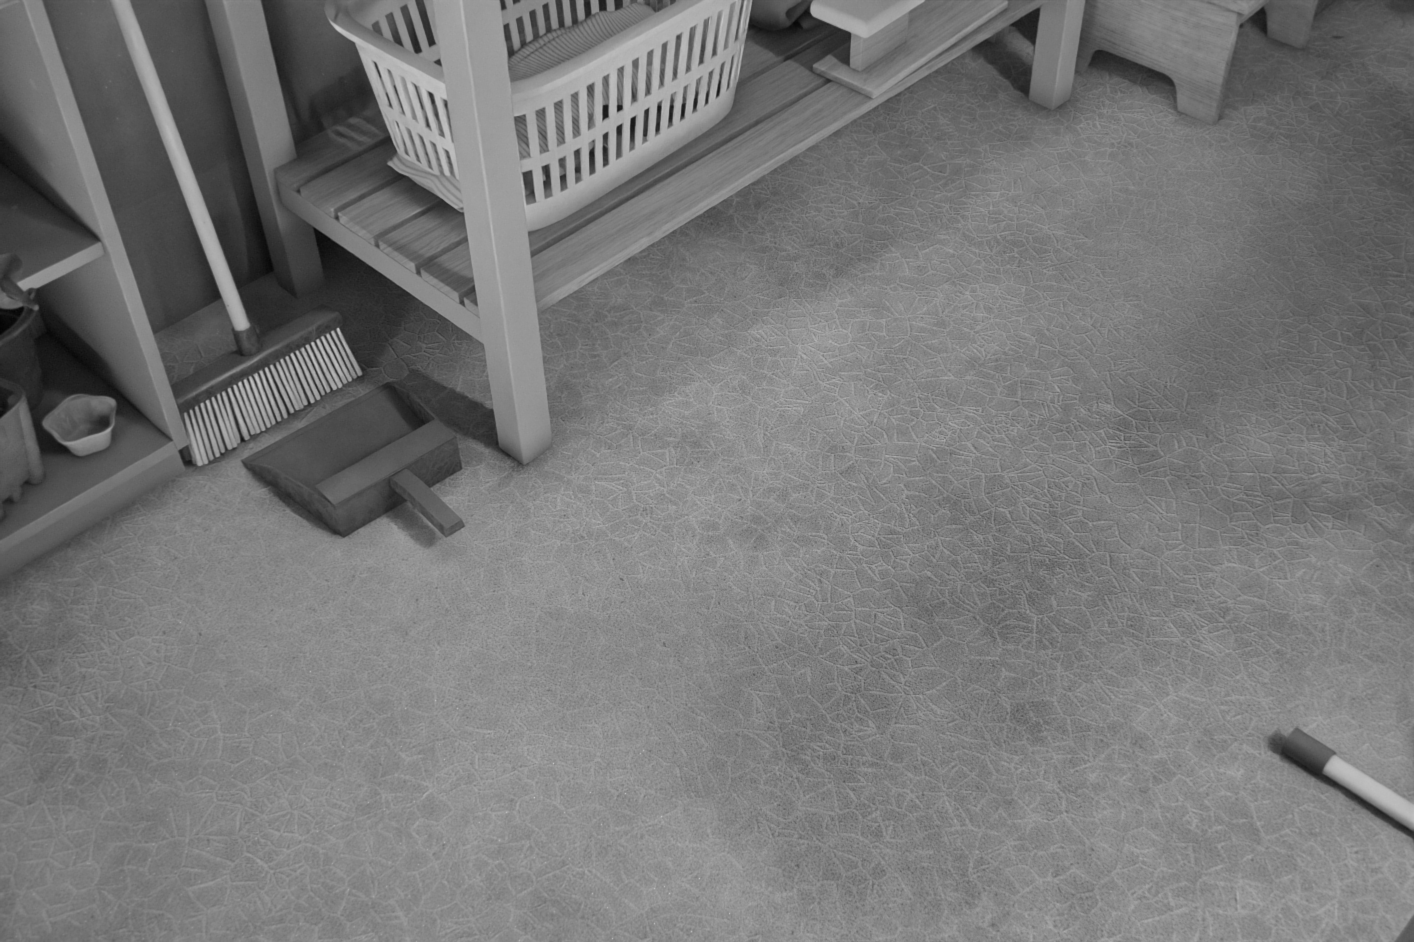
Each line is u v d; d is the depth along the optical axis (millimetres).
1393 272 2536
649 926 1737
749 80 2526
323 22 2394
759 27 2629
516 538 2141
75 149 1823
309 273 2491
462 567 2105
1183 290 2507
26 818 1837
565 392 2346
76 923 1743
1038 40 2810
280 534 2149
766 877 1779
